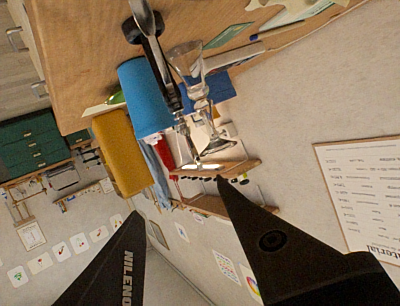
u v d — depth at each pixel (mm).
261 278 66
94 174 4779
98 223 4760
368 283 61
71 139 4015
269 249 74
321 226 1072
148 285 3936
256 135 1190
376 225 850
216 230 2042
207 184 1846
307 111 911
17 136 3722
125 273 119
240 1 295
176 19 274
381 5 621
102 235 4776
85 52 266
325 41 764
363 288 61
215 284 2628
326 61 785
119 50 297
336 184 918
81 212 4648
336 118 830
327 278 60
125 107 753
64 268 4482
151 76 345
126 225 133
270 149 1148
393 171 739
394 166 731
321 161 934
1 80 2396
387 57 652
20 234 4232
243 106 1187
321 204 1025
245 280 1944
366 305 59
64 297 100
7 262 4142
